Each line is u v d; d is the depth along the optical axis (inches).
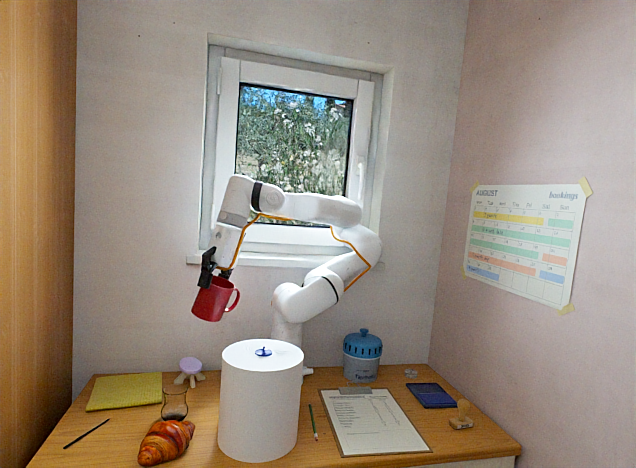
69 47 40.15
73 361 46.22
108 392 41.84
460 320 51.05
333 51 49.28
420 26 51.70
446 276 54.79
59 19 37.52
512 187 43.04
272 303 47.49
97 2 42.37
